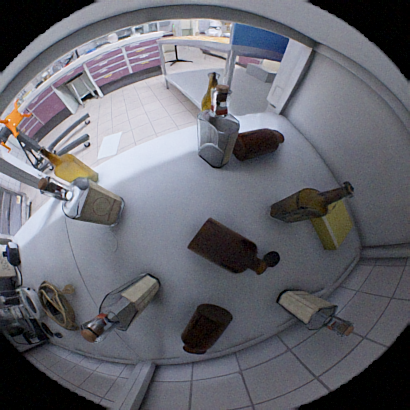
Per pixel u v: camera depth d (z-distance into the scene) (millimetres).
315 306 149
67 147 828
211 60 1724
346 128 231
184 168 368
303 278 282
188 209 337
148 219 330
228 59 313
